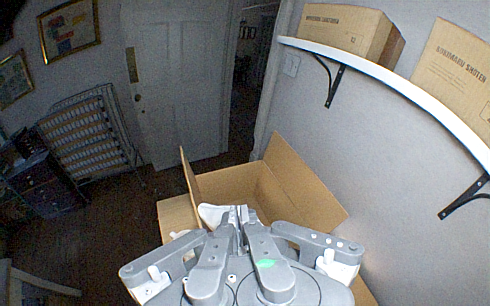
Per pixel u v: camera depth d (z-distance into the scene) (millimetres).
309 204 369
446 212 211
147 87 1001
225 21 898
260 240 76
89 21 398
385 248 387
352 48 197
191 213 552
